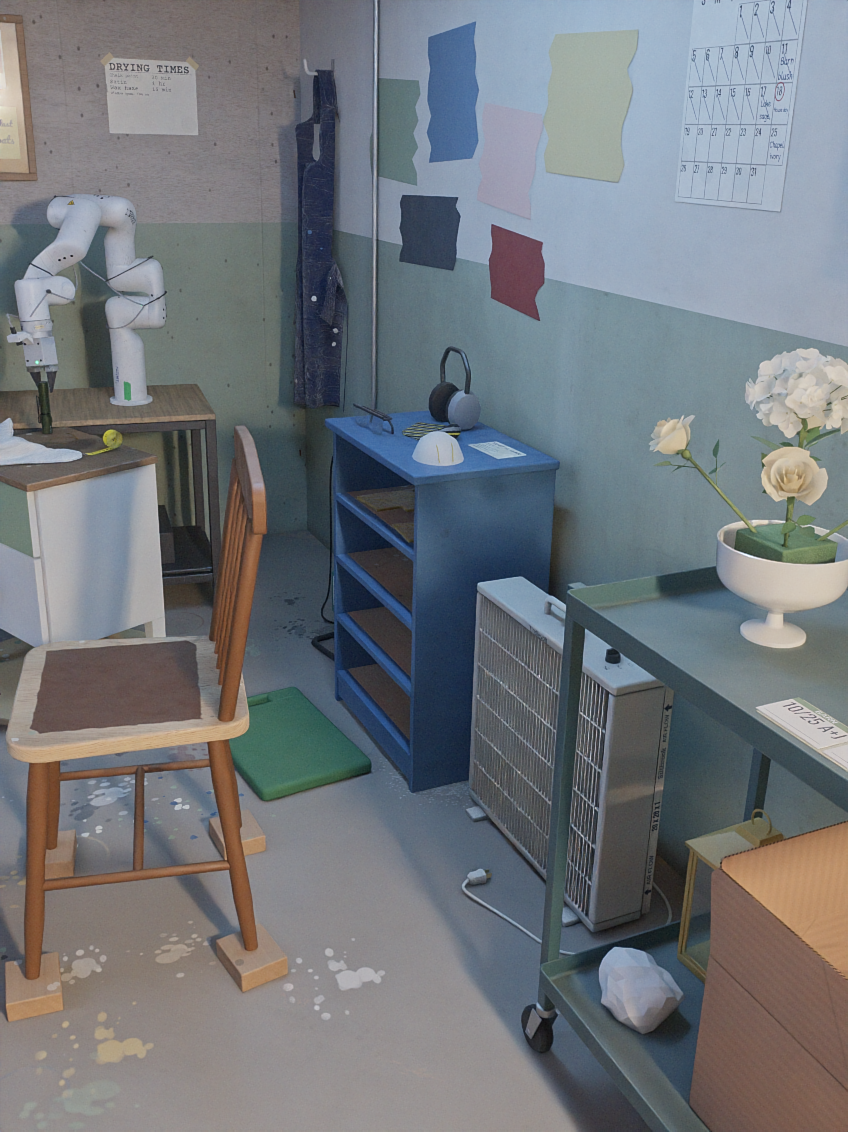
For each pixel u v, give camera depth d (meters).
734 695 1.314
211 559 3.447
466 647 2.492
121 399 3.363
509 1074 1.799
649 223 2.115
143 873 1.917
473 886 2.249
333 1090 1.760
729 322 1.947
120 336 3.294
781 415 1.333
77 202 3.012
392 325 3.274
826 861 1.494
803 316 1.787
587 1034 1.625
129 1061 1.805
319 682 3.071
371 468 2.788
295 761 2.614
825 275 1.734
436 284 2.975
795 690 1.330
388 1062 1.816
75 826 2.409
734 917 1.369
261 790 2.506
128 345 3.306
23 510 2.605
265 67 3.643
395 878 2.267
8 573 2.735
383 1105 1.735
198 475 3.748
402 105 3.021
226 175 3.703
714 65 1.897
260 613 3.502
